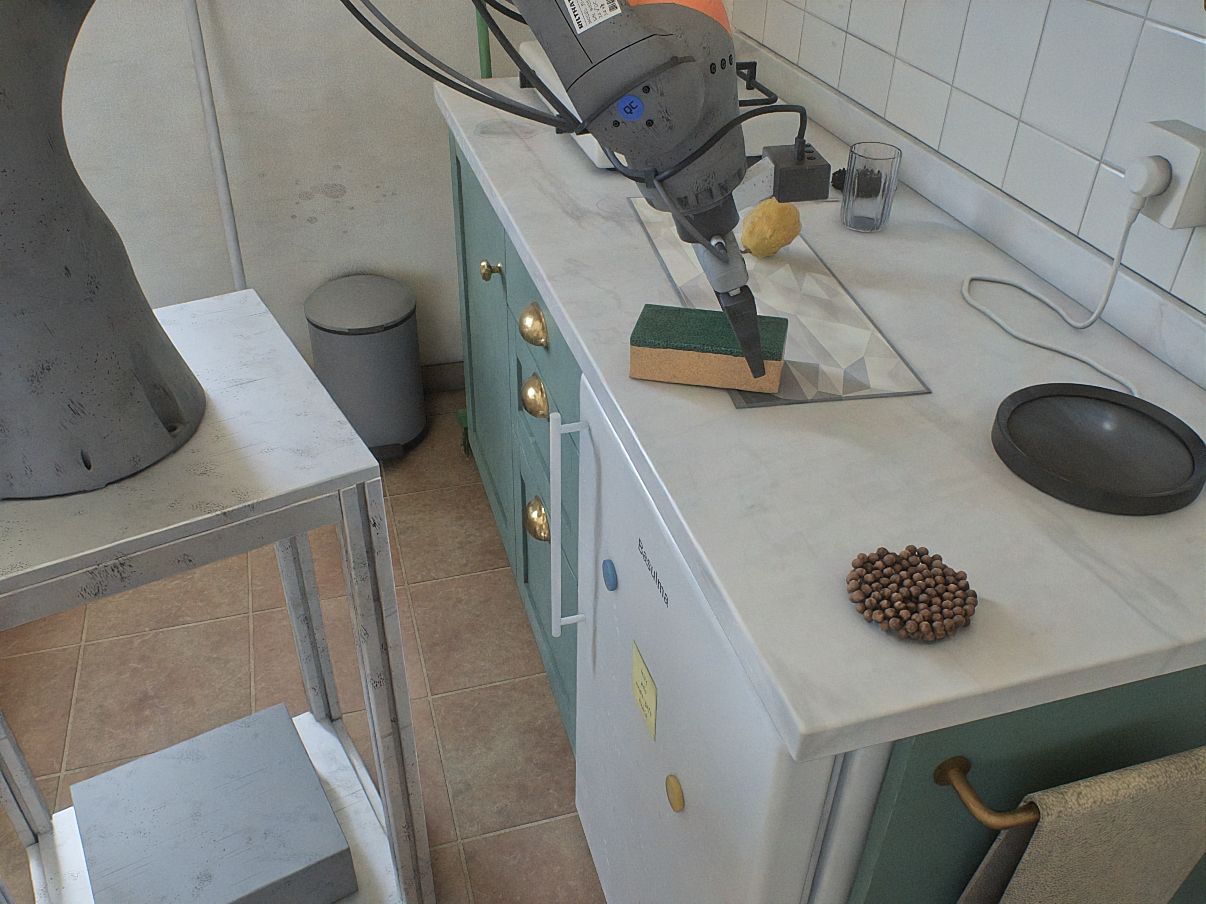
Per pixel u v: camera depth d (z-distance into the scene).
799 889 0.853
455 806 1.655
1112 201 1.127
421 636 1.961
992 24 1.272
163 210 2.228
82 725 1.770
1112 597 0.777
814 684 0.699
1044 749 0.790
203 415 0.998
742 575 0.787
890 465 0.910
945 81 1.379
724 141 0.857
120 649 1.916
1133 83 1.075
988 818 0.726
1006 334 1.116
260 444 0.960
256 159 2.224
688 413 0.972
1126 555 0.817
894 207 1.409
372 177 2.319
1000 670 0.713
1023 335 1.102
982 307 1.155
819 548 0.815
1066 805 0.729
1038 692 0.720
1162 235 1.068
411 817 1.245
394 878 1.387
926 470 0.905
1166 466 0.891
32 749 1.727
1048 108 1.200
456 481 2.365
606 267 1.231
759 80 1.882
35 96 0.746
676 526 0.857
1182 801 0.772
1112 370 1.057
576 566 1.377
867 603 0.738
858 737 0.687
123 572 0.861
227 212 2.076
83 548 0.835
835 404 0.991
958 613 0.731
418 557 2.146
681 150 0.847
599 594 1.219
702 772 0.925
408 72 2.212
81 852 1.408
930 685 0.700
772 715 0.711
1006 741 0.766
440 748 1.749
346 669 1.888
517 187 1.437
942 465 0.912
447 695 1.843
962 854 0.851
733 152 0.869
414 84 2.230
